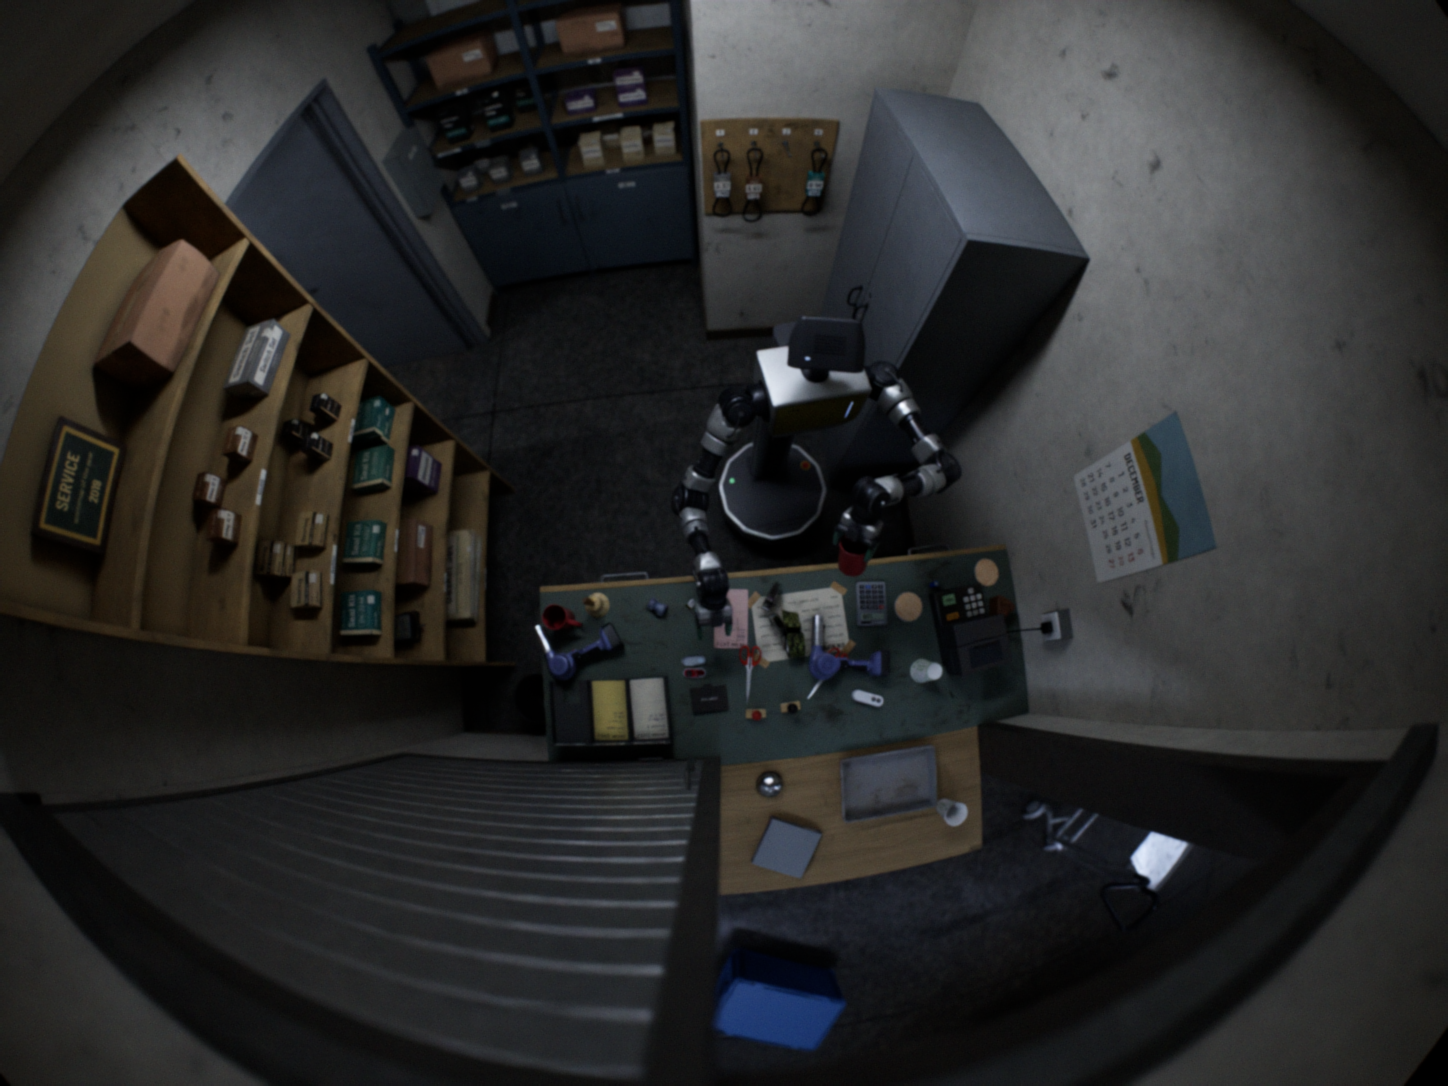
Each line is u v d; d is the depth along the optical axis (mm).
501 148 2355
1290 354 446
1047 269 1019
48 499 397
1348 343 309
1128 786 722
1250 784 410
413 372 3007
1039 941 1880
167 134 516
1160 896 1835
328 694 1362
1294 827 291
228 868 369
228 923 254
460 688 2338
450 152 1953
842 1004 1642
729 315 2755
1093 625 1138
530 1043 228
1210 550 716
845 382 1315
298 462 1275
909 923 2011
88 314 463
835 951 1989
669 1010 284
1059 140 895
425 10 1330
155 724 646
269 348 957
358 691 1532
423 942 356
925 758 1427
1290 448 484
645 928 439
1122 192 757
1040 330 1253
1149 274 767
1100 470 1083
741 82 1349
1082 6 550
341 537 1538
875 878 2106
